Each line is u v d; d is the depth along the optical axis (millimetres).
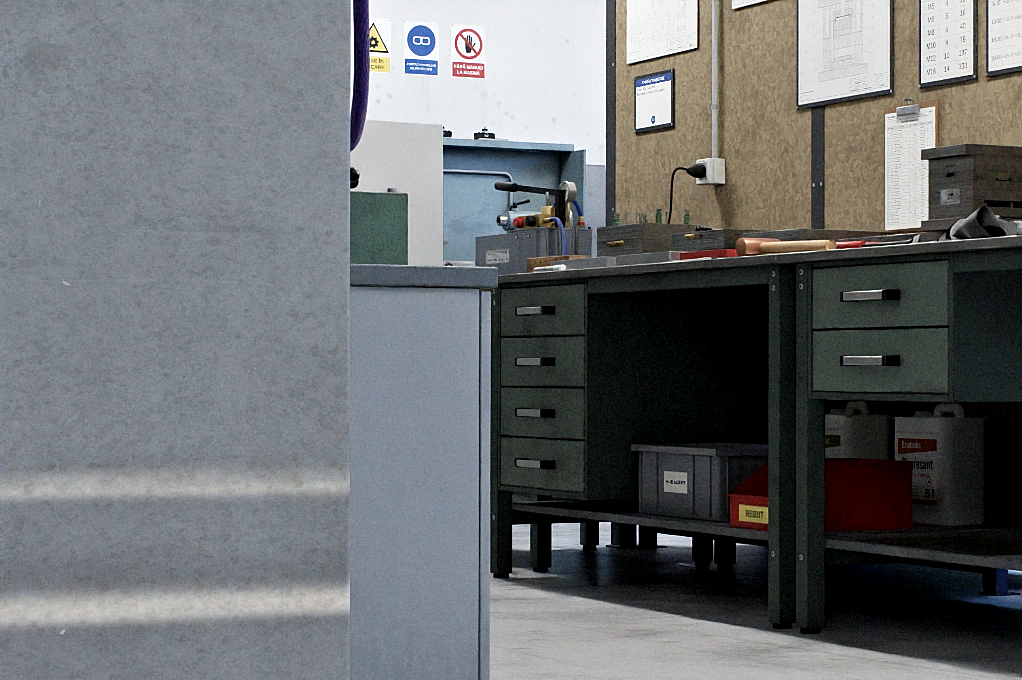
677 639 4913
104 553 2159
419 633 3356
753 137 6699
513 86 9338
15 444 2122
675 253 5590
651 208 7209
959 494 5453
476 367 3400
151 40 2180
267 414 2229
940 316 4605
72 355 2147
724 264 5257
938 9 5926
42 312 2135
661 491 5777
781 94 6572
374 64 9073
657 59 7184
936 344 4616
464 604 3388
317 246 2253
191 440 2196
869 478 5309
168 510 2186
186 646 2189
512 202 9130
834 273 4928
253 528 2221
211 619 2201
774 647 4776
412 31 9145
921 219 5978
